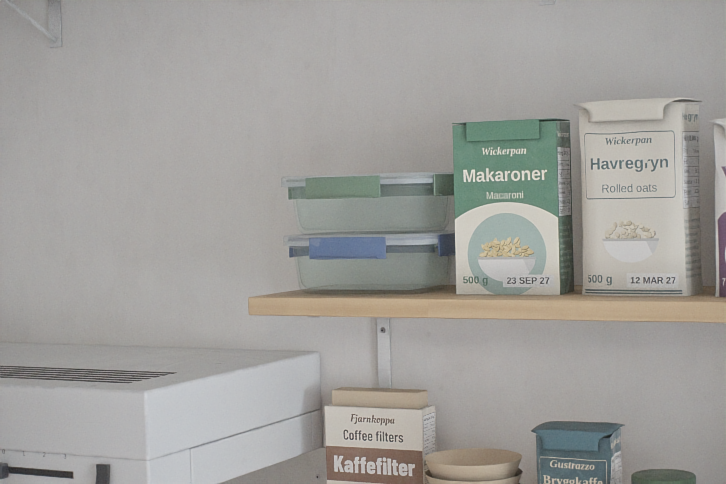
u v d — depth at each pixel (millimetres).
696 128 1637
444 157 1896
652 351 1783
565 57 1816
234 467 1790
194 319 2082
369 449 1869
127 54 2113
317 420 1975
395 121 1925
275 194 2012
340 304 1717
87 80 2147
